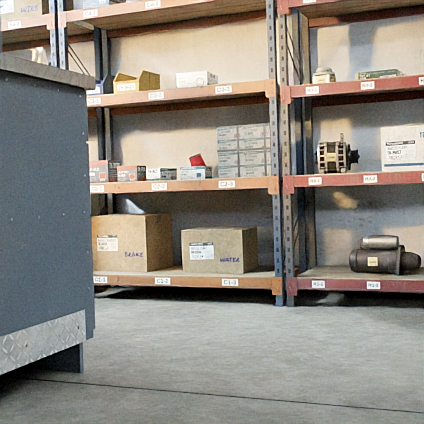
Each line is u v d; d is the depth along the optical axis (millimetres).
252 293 3735
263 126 3419
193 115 3996
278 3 3261
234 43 3890
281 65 3266
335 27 3677
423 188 3534
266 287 3325
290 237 3274
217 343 2565
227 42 3906
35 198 1999
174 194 4055
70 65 4294
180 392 1964
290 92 3251
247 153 3456
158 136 4083
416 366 2154
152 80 3708
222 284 3411
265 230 3854
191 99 3841
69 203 2158
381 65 3594
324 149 3338
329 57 3693
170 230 3915
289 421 1692
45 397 1960
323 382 2015
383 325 2787
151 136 4100
